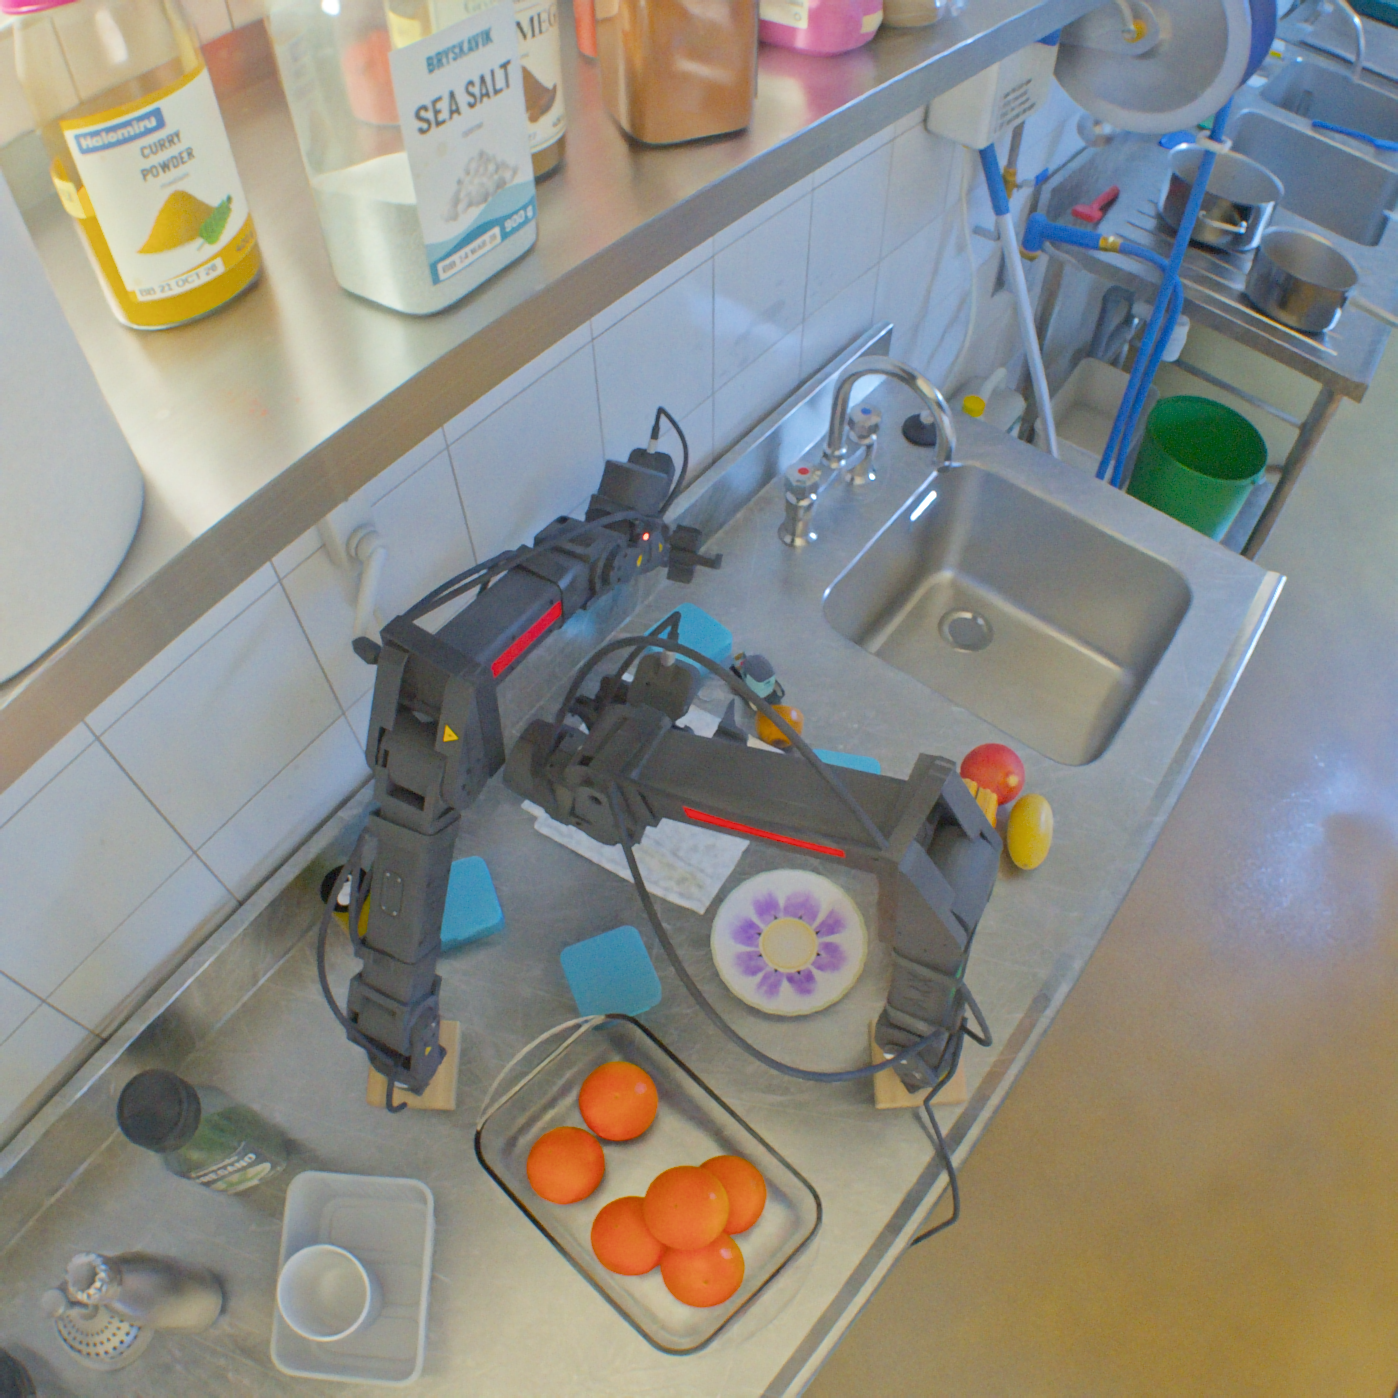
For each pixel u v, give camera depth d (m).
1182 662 1.280
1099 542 1.435
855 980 1.028
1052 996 1.029
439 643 0.771
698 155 0.489
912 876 0.621
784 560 1.373
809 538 1.385
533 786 0.818
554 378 1.007
